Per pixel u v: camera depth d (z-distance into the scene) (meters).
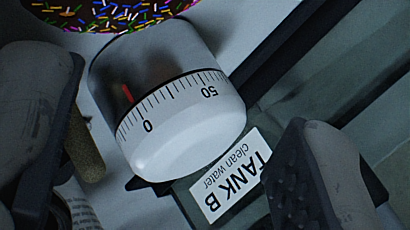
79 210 0.318
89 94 0.287
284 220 0.097
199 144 0.256
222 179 0.393
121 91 0.252
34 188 0.063
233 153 0.388
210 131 0.254
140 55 0.254
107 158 0.363
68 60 0.084
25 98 0.073
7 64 0.077
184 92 0.249
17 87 0.075
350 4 0.346
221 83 0.264
